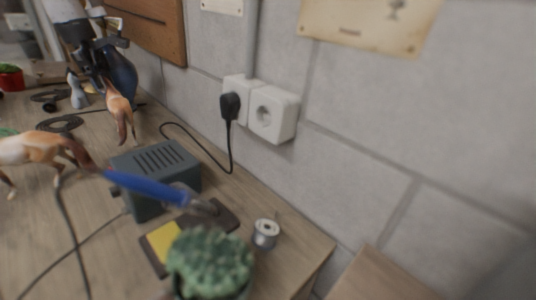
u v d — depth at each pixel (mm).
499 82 223
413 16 252
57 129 660
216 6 479
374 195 355
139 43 795
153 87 893
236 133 574
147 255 368
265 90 407
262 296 347
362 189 366
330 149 387
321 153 403
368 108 320
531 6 195
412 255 341
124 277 349
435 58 251
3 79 807
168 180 424
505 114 227
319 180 426
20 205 438
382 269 350
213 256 264
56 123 694
